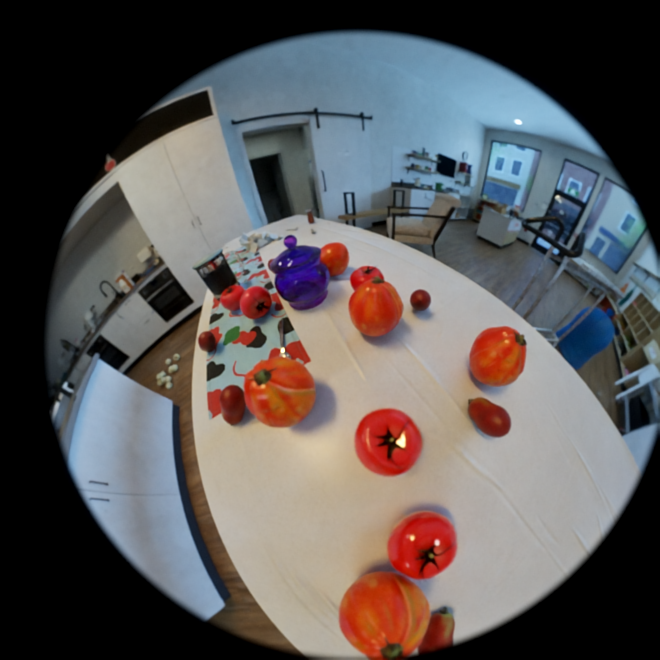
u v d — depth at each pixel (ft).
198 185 2.506
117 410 1.064
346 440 0.628
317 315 1.083
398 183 8.165
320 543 0.362
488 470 0.465
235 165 3.549
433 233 5.737
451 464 0.519
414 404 0.699
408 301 1.113
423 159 7.180
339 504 0.468
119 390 1.261
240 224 4.483
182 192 2.289
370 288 0.688
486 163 8.328
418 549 0.239
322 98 2.519
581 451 0.319
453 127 5.158
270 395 0.447
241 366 0.876
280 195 11.254
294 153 7.375
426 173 8.236
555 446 0.414
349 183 6.861
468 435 0.579
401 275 1.325
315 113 3.072
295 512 0.442
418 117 4.353
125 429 1.091
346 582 0.246
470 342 0.872
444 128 5.213
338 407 0.718
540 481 0.347
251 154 5.872
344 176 6.409
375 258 1.546
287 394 0.477
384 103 3.344
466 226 11.425
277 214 14.781
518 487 0.375
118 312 2.545
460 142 6.415
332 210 7.717
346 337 0.950
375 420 0.497
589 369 2.523
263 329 1.048
